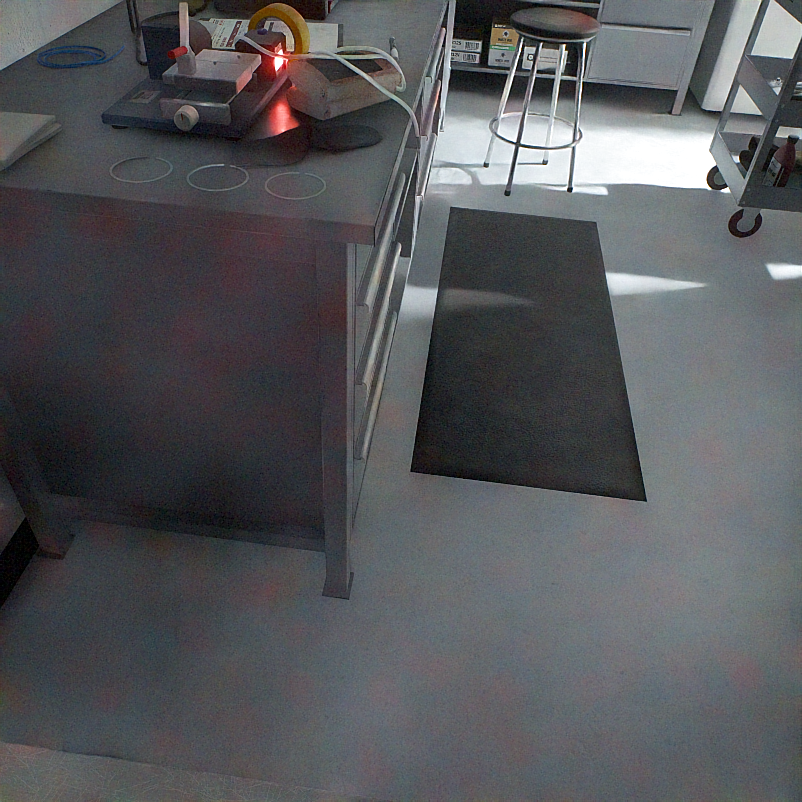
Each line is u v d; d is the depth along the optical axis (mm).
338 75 1133
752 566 1640
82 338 1193
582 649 1461
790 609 1559
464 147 3390
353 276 1051
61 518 1543
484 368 2116
